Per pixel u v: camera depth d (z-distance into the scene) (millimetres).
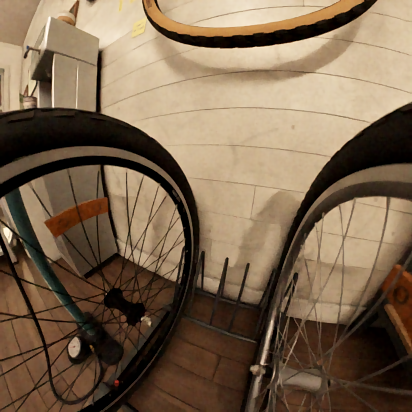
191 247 469
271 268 457
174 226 567
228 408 210
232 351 374
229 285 540
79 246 557
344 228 320
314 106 267
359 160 97
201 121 396
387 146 60
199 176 457
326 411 146
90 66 408
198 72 344
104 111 536
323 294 402
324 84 236
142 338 378
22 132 70
